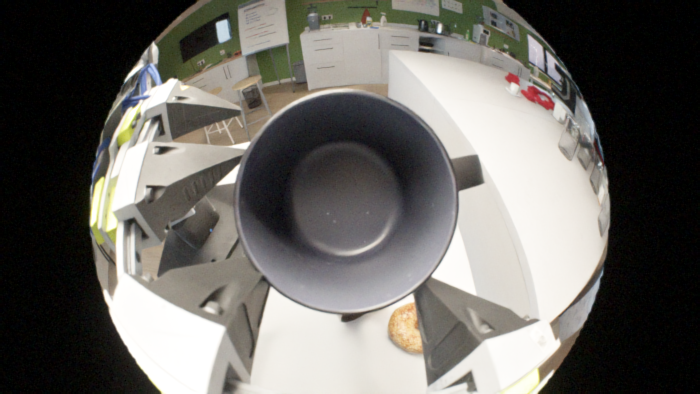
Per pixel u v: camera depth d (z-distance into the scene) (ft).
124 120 0.192
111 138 0.166
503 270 1.423
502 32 6.408
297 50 8.867
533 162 1.669
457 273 1.109
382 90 8.758
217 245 1.082
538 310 0.893
